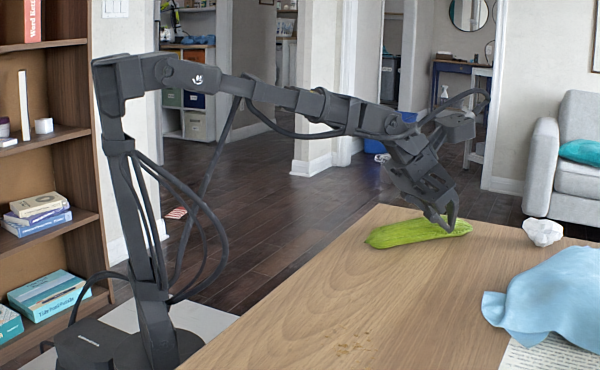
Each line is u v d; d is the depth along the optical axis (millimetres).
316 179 3769
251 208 3124
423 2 5965
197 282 2189
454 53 6525
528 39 3243
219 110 4799
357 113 617
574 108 2962
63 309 1758
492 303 590
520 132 3451
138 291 540
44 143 1546
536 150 2620
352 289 624
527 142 3447
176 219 2899
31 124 1755
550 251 746
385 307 584
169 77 473
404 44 5826
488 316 562
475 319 560
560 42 3149
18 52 1629
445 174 686
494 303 590
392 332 534
